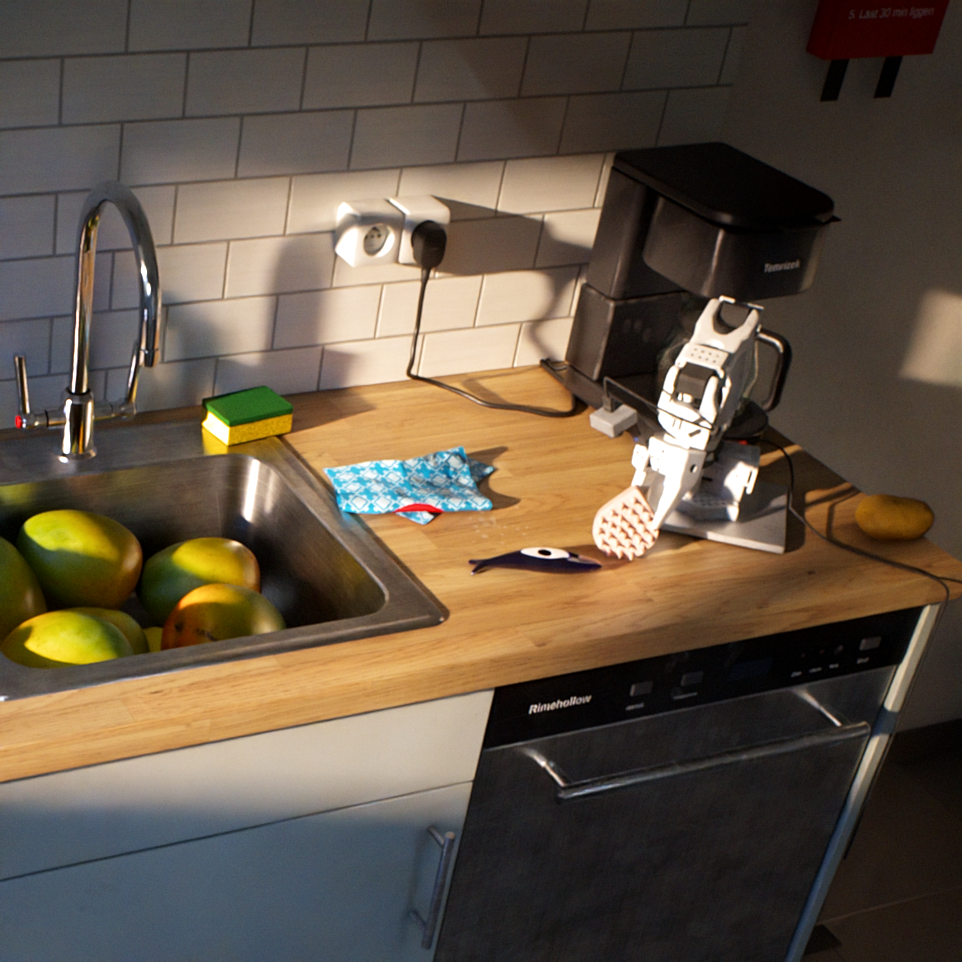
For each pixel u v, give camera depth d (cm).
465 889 215.5
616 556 208.6
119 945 197.0
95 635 186.7
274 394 227.2
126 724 175.7
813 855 239.8
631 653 197.8
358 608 204.5
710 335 200.9
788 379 270.4
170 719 177.3
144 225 186.9
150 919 196.4
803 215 211.5
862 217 257.3
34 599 205.2
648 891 230.2
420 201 223.9
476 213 230.7
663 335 236.6
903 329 273.6
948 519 304.0
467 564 204.7
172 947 200.5
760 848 234.1
